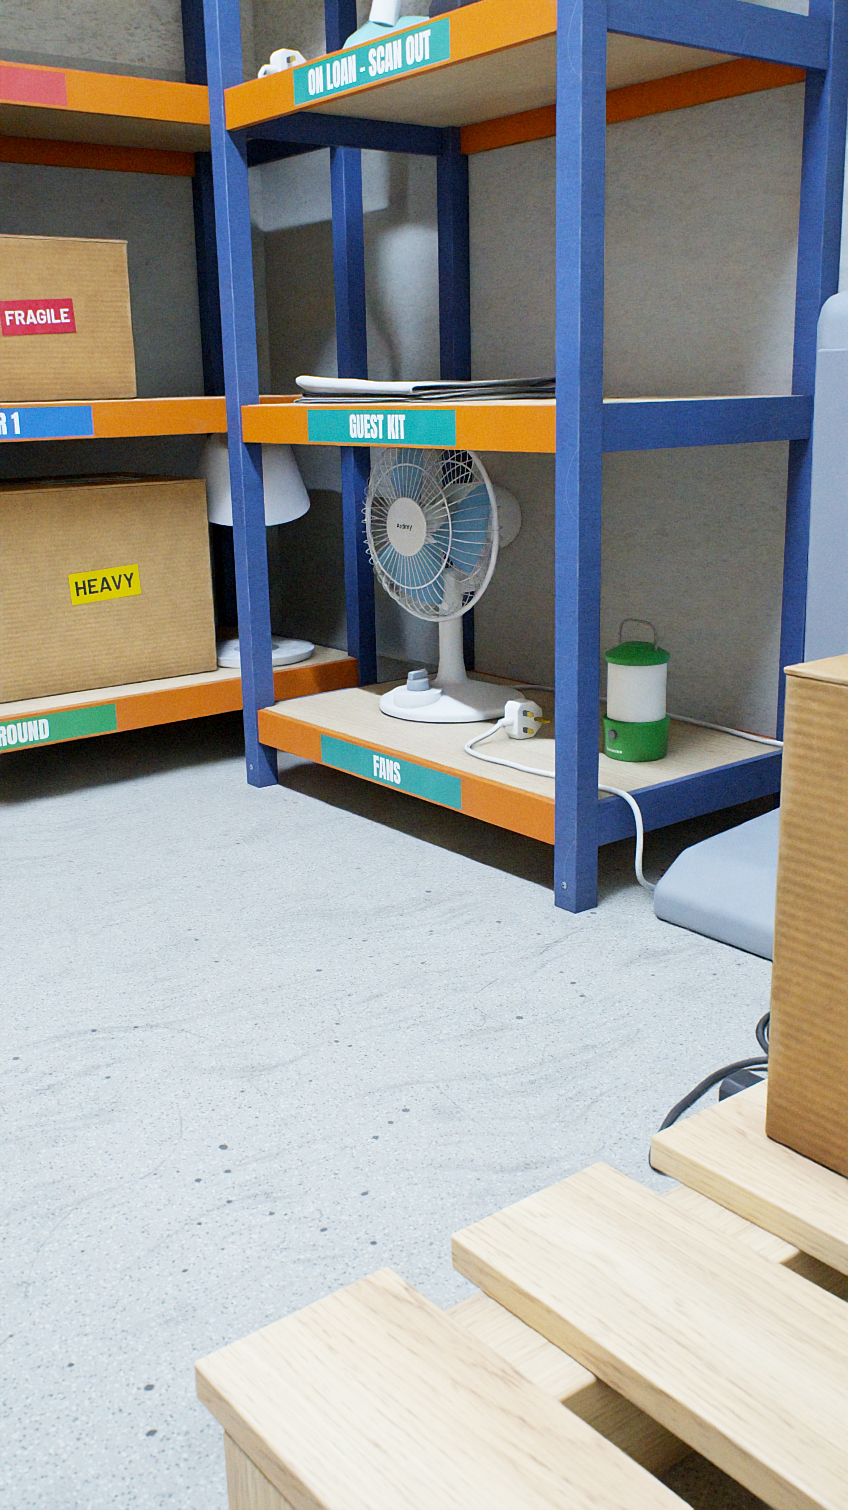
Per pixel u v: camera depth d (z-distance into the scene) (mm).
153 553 2086
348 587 2255
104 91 1835
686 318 1796
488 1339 723
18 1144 1092
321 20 2283
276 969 1408
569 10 1314
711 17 1412
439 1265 930
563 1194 811
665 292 1816
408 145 2016
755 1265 742
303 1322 705
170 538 2098
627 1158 1052
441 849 1759
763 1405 641
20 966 1430
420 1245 952
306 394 1931
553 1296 721
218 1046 1246
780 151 1643
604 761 1697
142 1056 1231
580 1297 720
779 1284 726
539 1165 1046
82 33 2255
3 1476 758
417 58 1499
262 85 1734
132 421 1947
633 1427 722
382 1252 945
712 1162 840
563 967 1397
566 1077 1177
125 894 1627
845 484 1410
